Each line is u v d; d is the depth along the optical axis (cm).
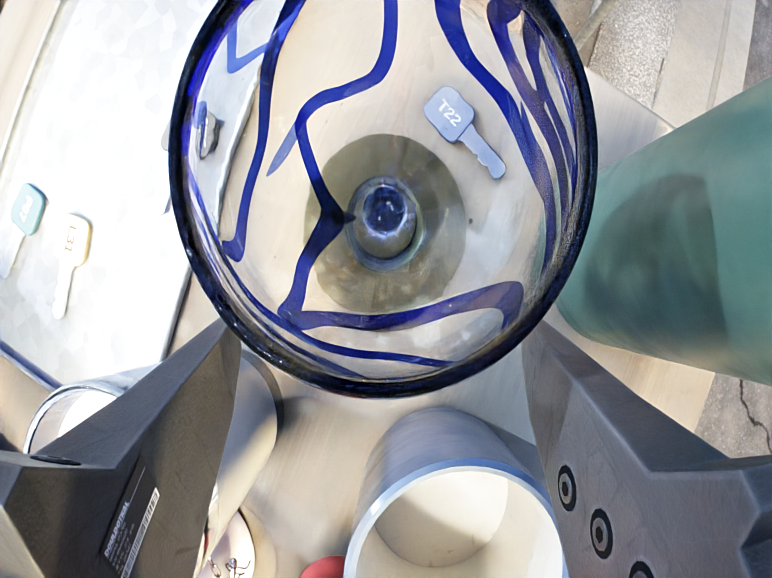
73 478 6.0
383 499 17.3
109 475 6.9
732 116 11.3
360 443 26.7
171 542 8.8
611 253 18.0
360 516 18.0
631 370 27.0
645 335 17.5
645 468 7.3
